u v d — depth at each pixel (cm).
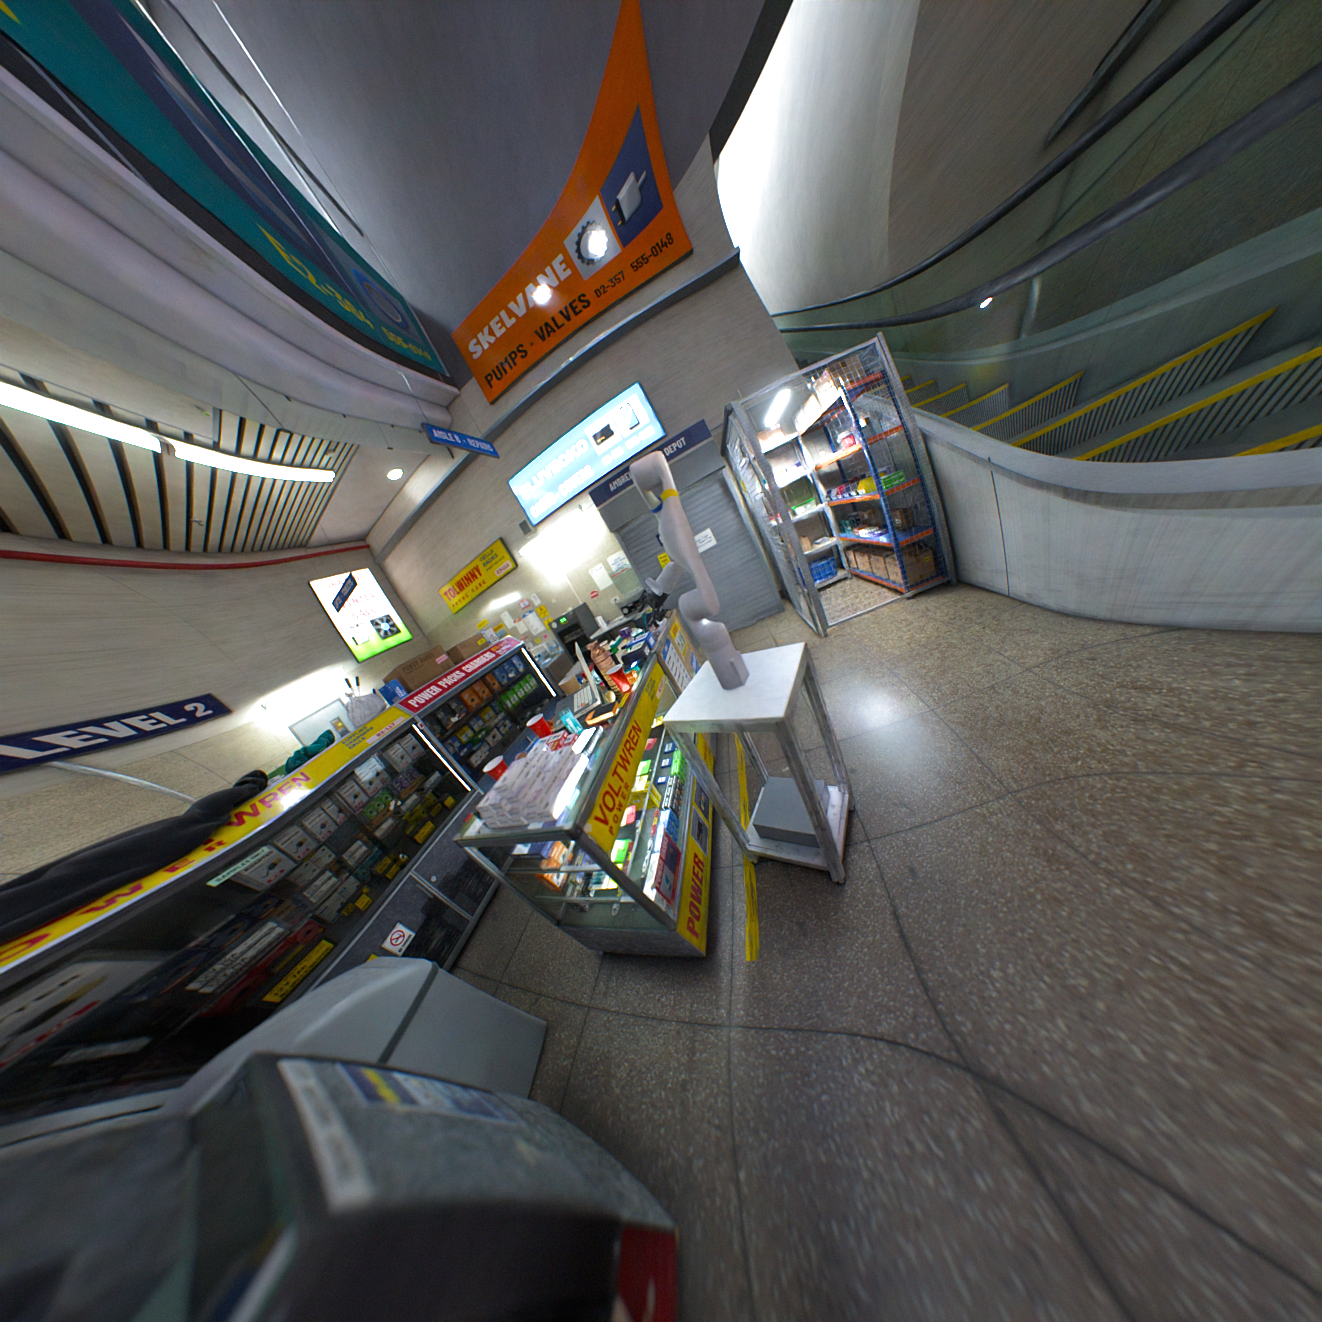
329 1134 30.7
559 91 227.7
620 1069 68.3
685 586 381.4
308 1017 51.0
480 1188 32.0
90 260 154.2
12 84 145.5
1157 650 91.5
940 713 129.9
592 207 242.2
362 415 268.4
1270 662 80.9
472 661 234.7
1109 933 53.4
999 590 170.3
